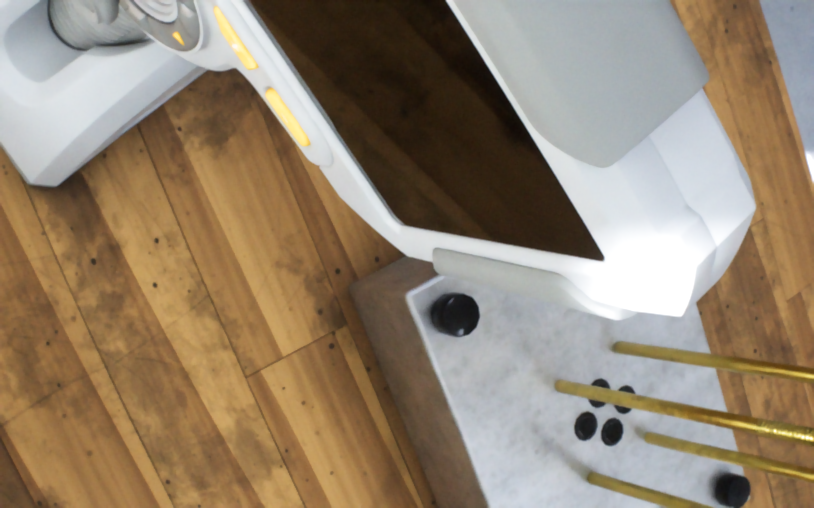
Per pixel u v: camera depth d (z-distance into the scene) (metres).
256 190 0.383
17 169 0.339
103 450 0.358
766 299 0.512
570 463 0.399
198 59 0.230
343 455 0.403
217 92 0.374
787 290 0.520
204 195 0.374
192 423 0.374
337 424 0.401
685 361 0.373
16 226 0.342
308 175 0.392
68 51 0.312
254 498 0.386
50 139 0.311
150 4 0.225
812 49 1.780
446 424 0.381
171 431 0.370
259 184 0.383
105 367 0.358
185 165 0.370
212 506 0.378
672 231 0.133
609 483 0.391
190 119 0.370
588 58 0.123
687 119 0.133
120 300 0.360
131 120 0.312
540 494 0.392
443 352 0.370
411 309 0.364
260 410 0.387
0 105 0.316
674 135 0.133
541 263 0.161
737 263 0.501
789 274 0.520
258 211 0.384
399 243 0.212
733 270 0.499
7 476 0.342
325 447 0.399
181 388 0.372
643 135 0.127
